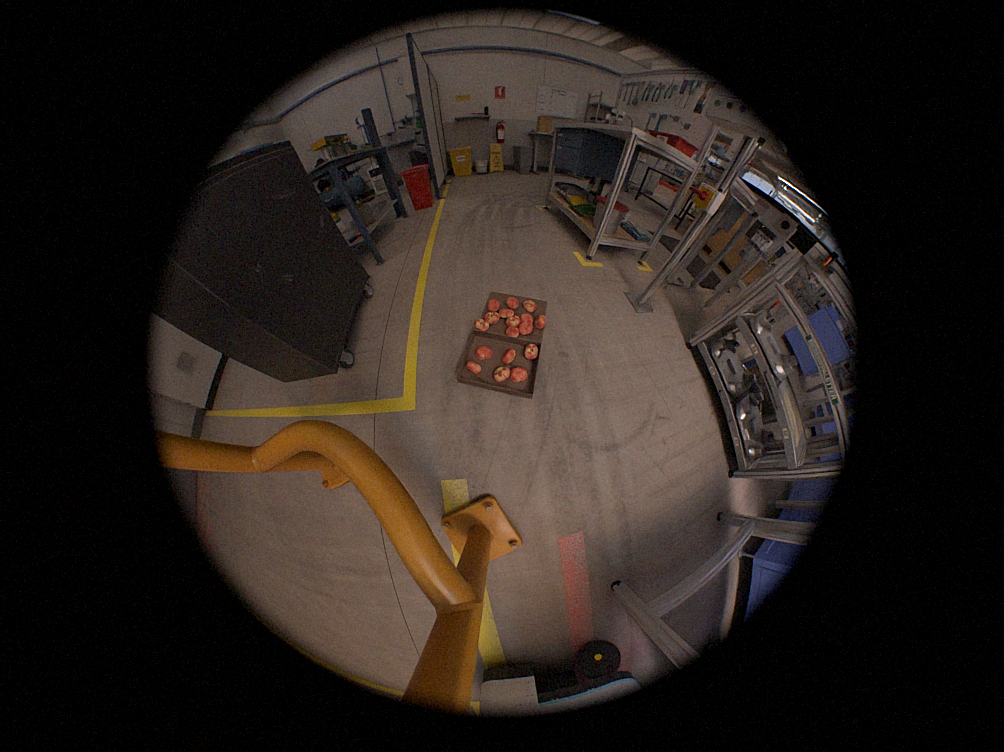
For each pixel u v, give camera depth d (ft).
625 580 1.137
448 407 2.252
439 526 1.605
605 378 2.412
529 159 7.320
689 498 1.532
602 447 2.008
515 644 0.752
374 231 4.777
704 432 1.946
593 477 1.852
